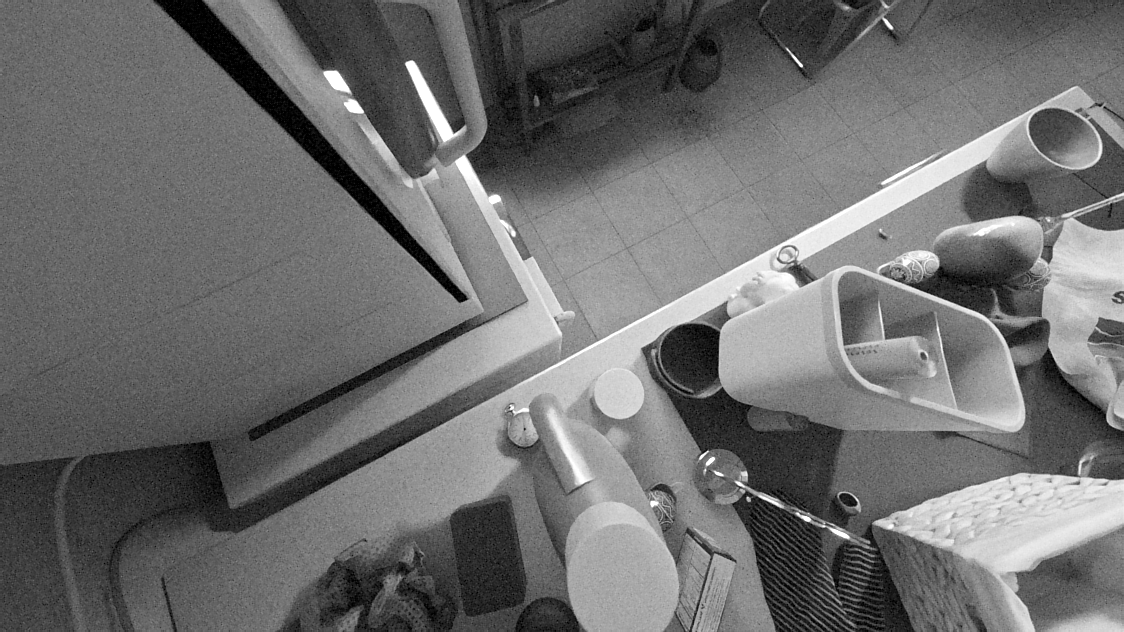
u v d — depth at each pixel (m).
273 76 0.139
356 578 0.424
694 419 0.464
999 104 1.639
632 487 0.258
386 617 0.382
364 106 0.236
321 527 0.440
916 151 1.584
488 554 0.404
